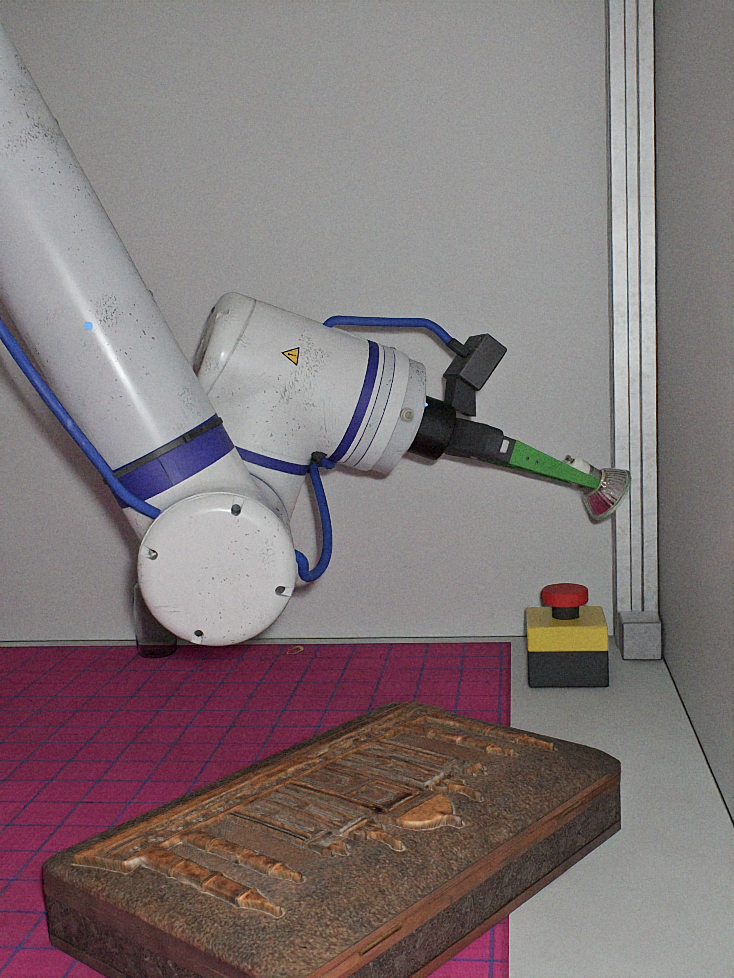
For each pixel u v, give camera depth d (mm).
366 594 1142
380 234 1082
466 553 1122
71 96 1098
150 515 715
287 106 1074
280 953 501
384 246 1084
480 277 1077
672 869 658
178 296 1116
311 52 1063
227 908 533
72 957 594
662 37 940
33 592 1186
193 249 1107
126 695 1005
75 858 591
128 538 1164
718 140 701
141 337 714
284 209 1090
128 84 1089
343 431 861
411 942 550
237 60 1073
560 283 1069
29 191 686
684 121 835
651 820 721
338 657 1085
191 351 1124
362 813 621
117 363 706
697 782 773
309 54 1064
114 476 717
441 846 591
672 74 889
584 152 1047
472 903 587
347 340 869
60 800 790
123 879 570
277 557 709
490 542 1117
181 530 700
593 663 967
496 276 1075
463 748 703
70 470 1160
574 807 661
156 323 727
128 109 1093
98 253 705
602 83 1036
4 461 1167
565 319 1074
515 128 1051
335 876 555
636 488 1060
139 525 739
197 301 1115
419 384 875
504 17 1037
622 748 837
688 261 833
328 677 1027
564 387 1084
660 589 1053
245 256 1102
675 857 672
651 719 892
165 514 703
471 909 587
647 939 588
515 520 1111
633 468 1058
